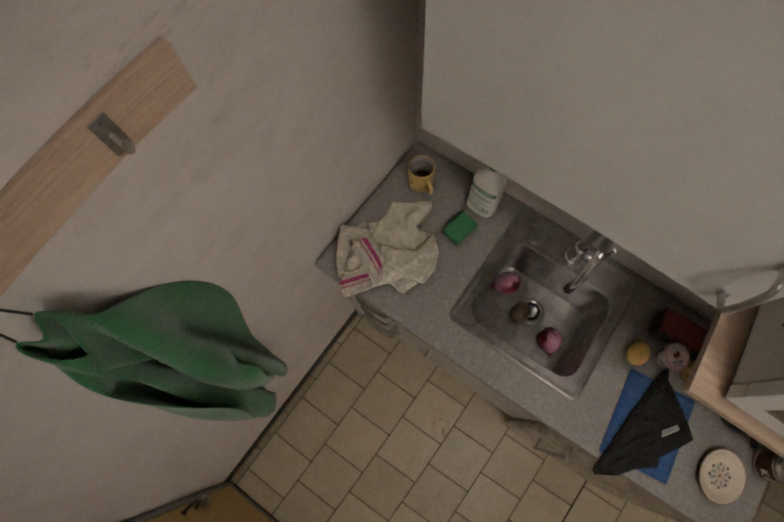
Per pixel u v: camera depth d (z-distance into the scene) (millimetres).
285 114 726
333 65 758
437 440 1876
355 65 820
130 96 428
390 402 1937
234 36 529
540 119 532
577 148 533
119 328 545
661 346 1127
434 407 1927
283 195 879
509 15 429
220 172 667
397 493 1799
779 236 426
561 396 1088
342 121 909
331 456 1855
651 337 1136
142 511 1140
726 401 662
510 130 587
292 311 1312
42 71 347
